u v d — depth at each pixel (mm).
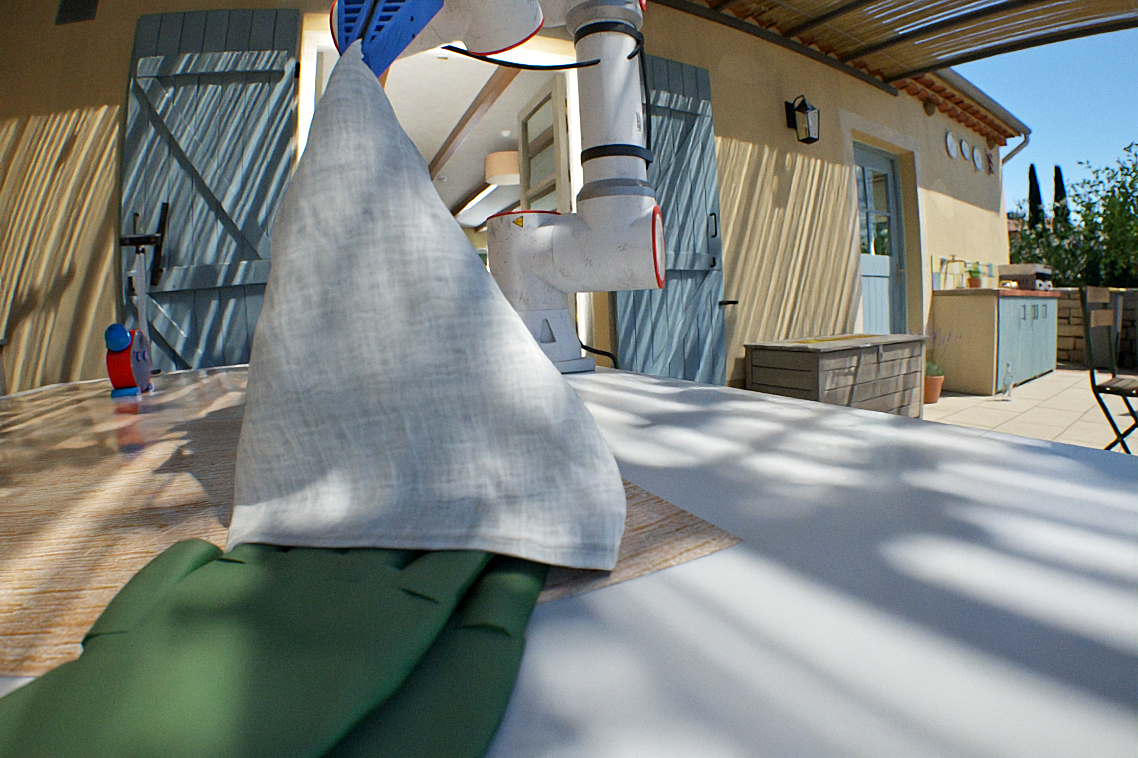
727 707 101
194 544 148
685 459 296
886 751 80
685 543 186
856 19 2720
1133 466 191
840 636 121
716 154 2816
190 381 915
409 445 188
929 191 3989
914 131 3850
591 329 2729
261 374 180
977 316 3713
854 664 109
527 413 188
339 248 173
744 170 2922
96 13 1336
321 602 121
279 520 176
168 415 508
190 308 1667
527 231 715
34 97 1266
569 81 2560
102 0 1336
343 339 177
